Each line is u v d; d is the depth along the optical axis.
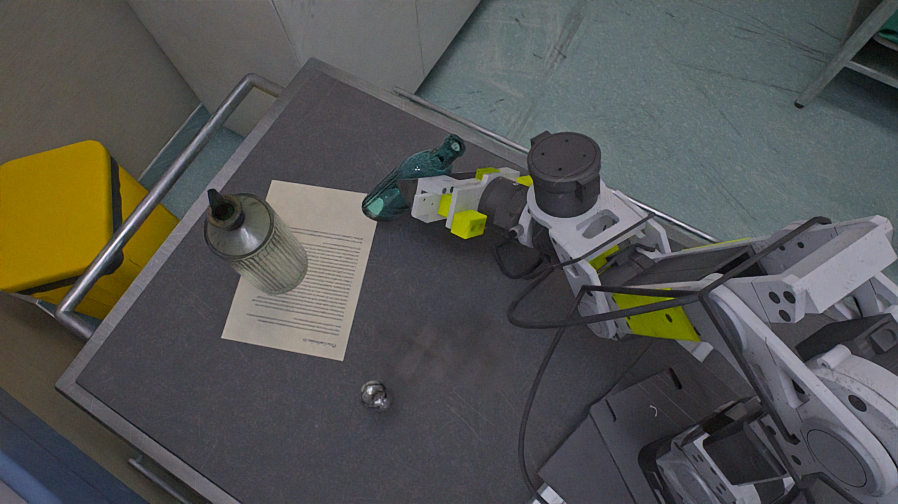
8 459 0.554
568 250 0.459
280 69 1.178
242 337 0.720
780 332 0.693
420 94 1.802
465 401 0.680
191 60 1.418
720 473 0.408
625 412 0.614
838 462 0.258
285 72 1.177
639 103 1.756
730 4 1.886
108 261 0.790
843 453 0.251
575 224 0.477
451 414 0.675
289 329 0.721
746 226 1.594
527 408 0.449
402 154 0.807
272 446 0.670
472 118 1.761
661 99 1.758
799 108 1.727
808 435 0.270
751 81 1.770
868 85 1.749
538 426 0.666
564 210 0.476
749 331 0.278
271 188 0.796
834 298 0.244
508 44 1.859
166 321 0.732
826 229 0.281
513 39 1.866
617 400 0.619
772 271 0.337
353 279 0.742
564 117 1.749
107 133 1.442
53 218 1.128
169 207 1.694
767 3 1.882
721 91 1.761
